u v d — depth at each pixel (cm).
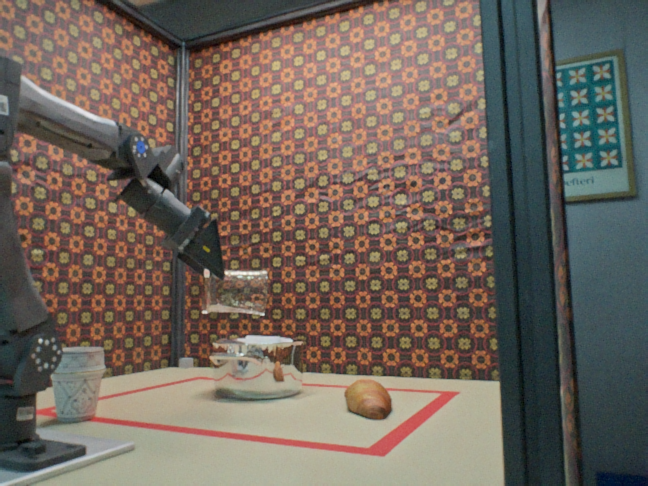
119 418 83.6
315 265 138.2
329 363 133.7
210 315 150.8
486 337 118.6
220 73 157.6
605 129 187.3
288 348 100.7
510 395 27.7
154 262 148.6
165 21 291.5
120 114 140.0
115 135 76.2
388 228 130.5
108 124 75.2
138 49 147.9
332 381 120.8
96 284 129.5
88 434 73.3
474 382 116.0
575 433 27.8
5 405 58.5
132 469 57.4
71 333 122.2
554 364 27.0
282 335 139.8
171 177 88.1
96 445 63.9
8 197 59.9
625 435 176.8
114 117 137.9
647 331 176.9
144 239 145.7
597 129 188.5
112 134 75.7
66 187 123.3
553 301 27.4
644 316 177.7
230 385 98.5
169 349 151.8
